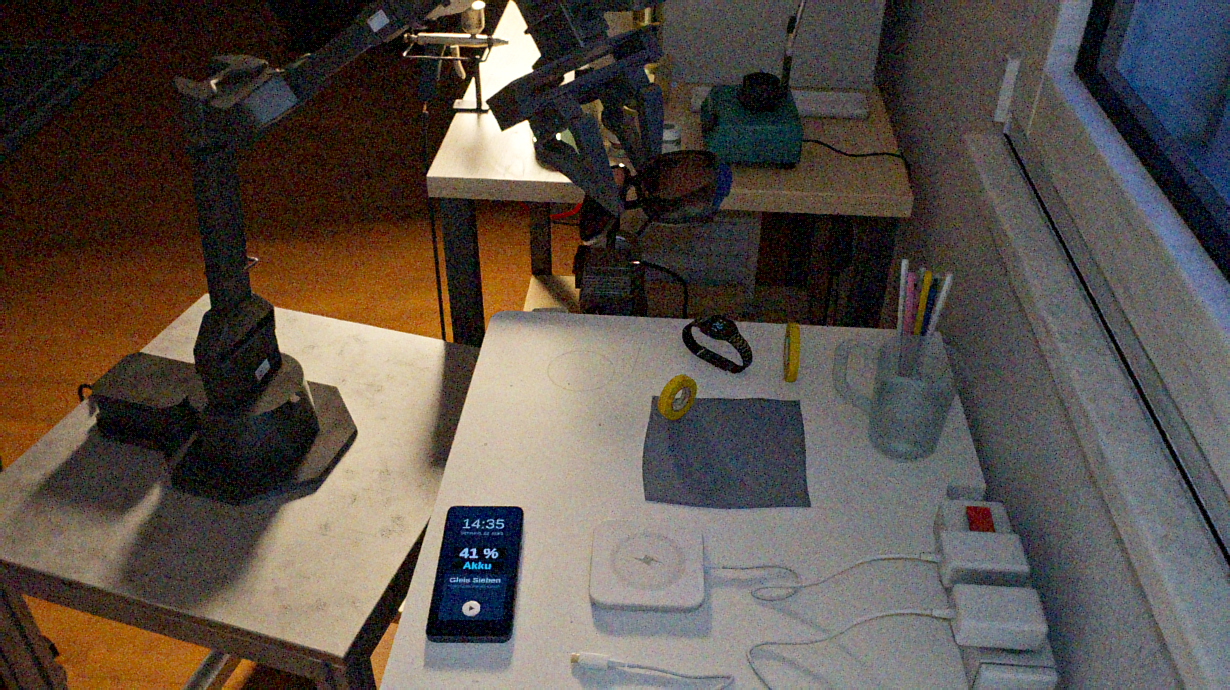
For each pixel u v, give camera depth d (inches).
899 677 32.87
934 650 33.70
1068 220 34.56
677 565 36.03
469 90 60.60
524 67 63.48
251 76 36.54
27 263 108.69
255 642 39.01
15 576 41.75
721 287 81.80
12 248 111.07
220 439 43.92
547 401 43.73
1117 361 29.83
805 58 60.32
